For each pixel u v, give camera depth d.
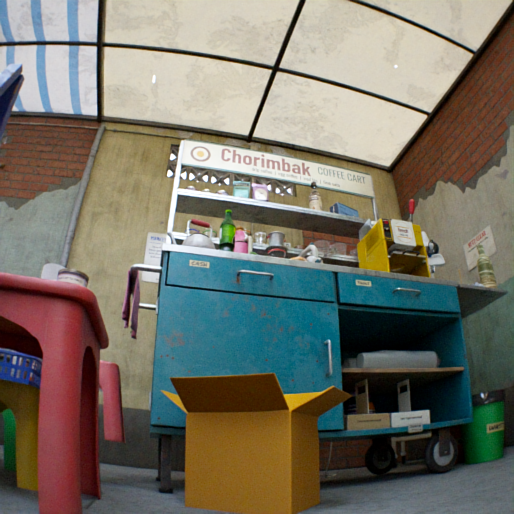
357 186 2.594
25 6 2.226
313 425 0.991
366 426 1.393
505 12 2.273
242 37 2.802
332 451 2.771
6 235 2.804
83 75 3.029
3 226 2.826
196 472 0.883
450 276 3.102
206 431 0.921
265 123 3.696
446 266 3.170
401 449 2.901
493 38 2.517
